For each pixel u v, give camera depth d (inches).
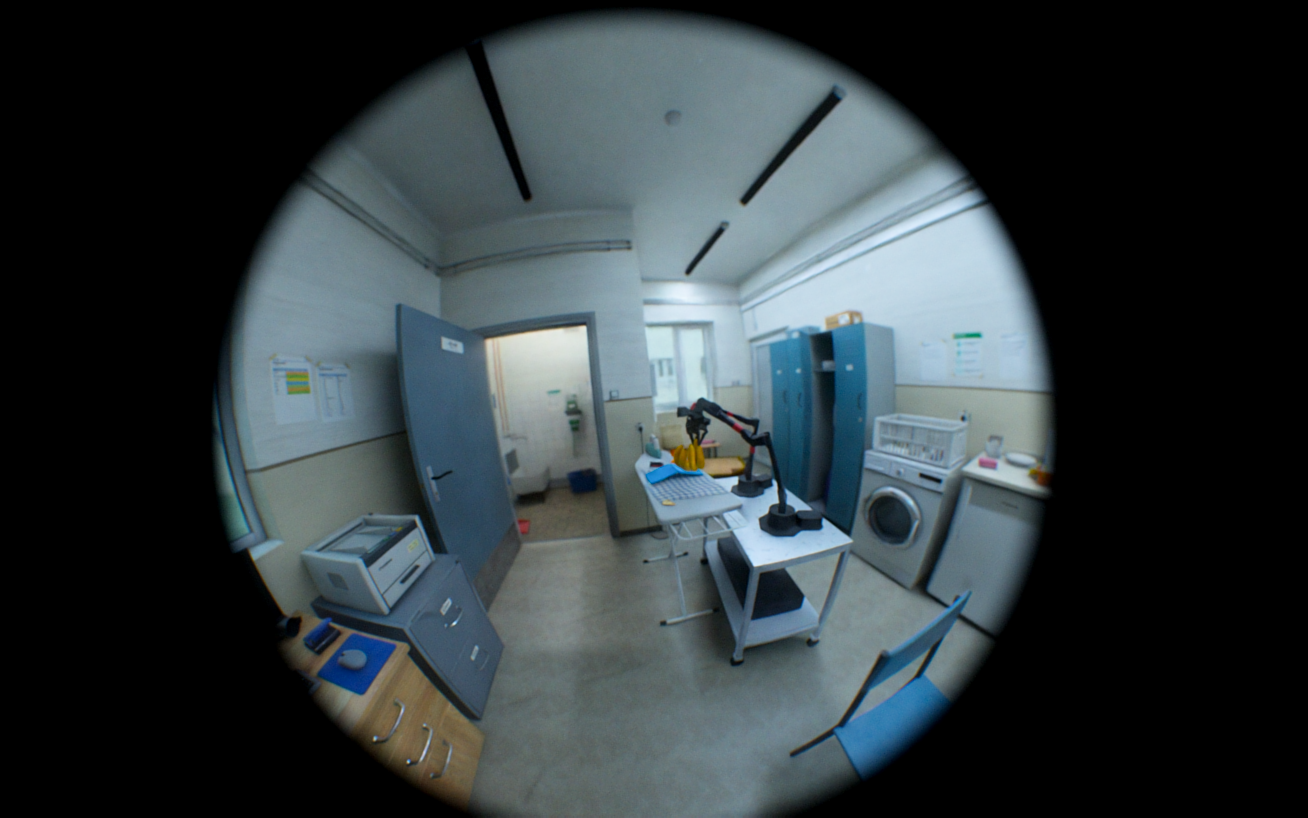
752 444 38.04
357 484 34.15
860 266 58.92
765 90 23.13
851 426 61.57
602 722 26.66
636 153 45.48
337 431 30.50
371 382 40.18
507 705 28.05
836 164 38.77
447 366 51.81
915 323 45.78
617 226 71.49
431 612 25.68
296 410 21.47
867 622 33.75
